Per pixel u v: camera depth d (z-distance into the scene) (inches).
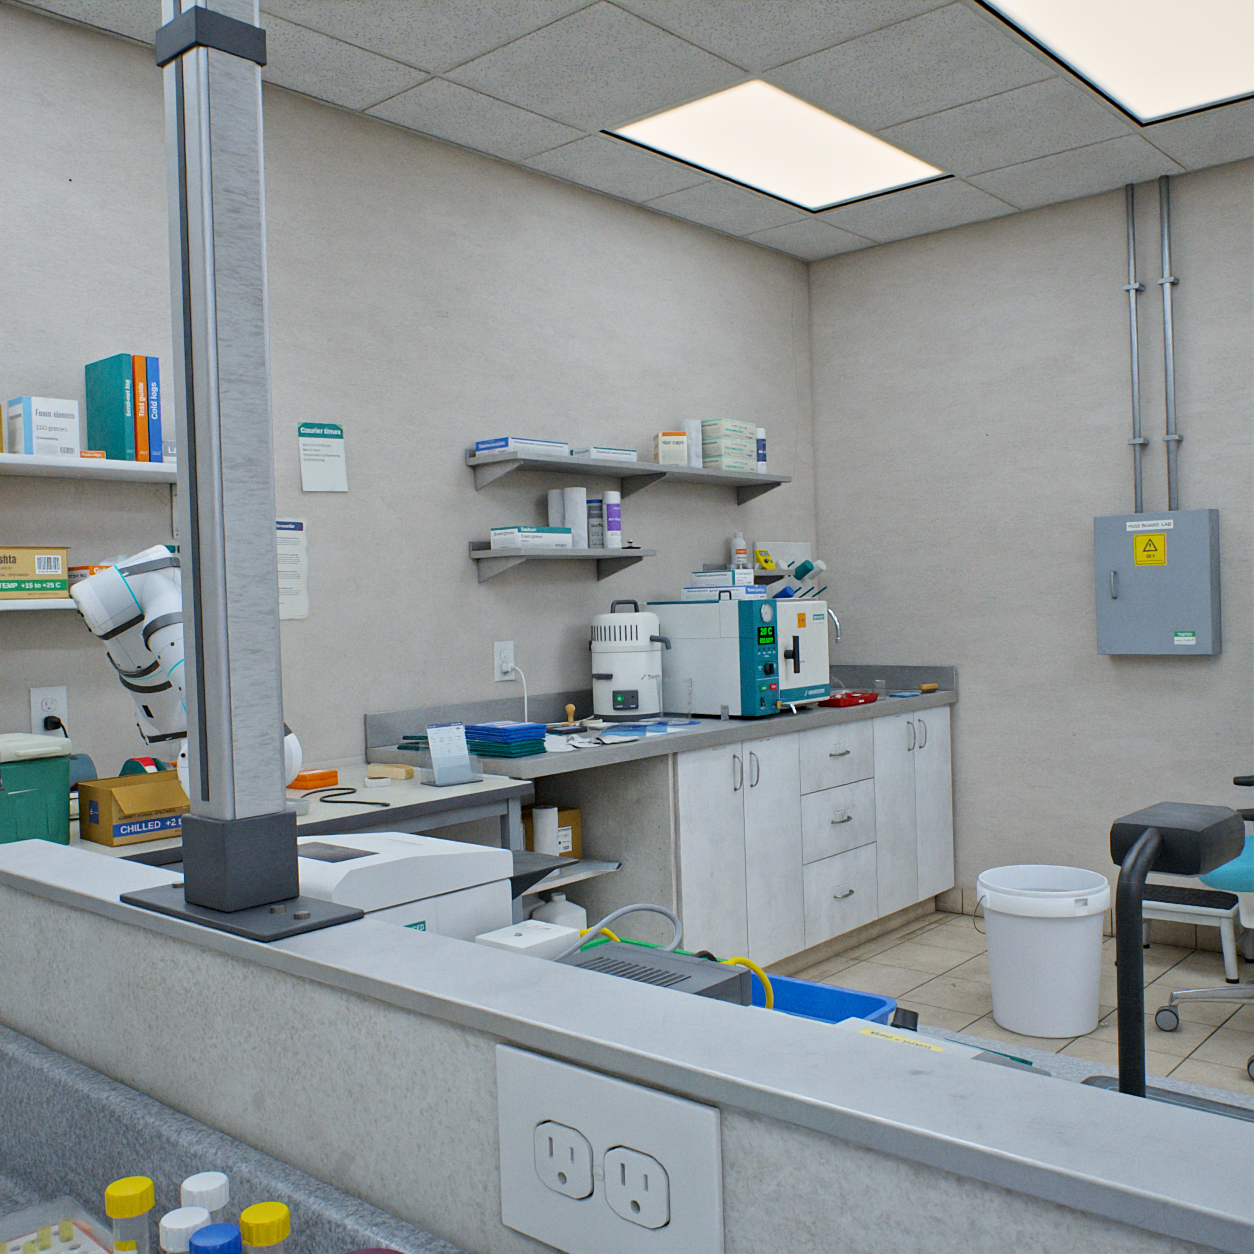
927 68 133.43
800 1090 18.15
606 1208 20.59
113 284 119.87
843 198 178.53
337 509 139.14
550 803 158.27
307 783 121.01
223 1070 28.78
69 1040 34.08
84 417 117.62
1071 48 130.43
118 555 120.01
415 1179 24.22
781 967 166.76
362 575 141.60
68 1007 34.04
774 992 47.23
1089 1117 16.85
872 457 204.63
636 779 148.57
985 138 154.81
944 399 195.82
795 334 208.33
